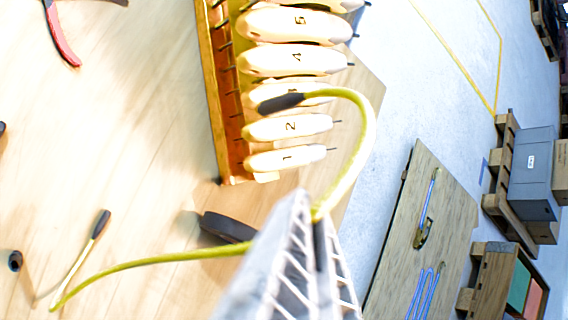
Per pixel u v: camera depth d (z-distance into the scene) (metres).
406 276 1.771
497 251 2.164
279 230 0.110
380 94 0.708
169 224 0.449
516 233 2.585
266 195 0.538
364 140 0.134
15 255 0.300
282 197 0.555
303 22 0.323
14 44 0.335
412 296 1.800
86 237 0.385
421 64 2.059
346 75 0.653
